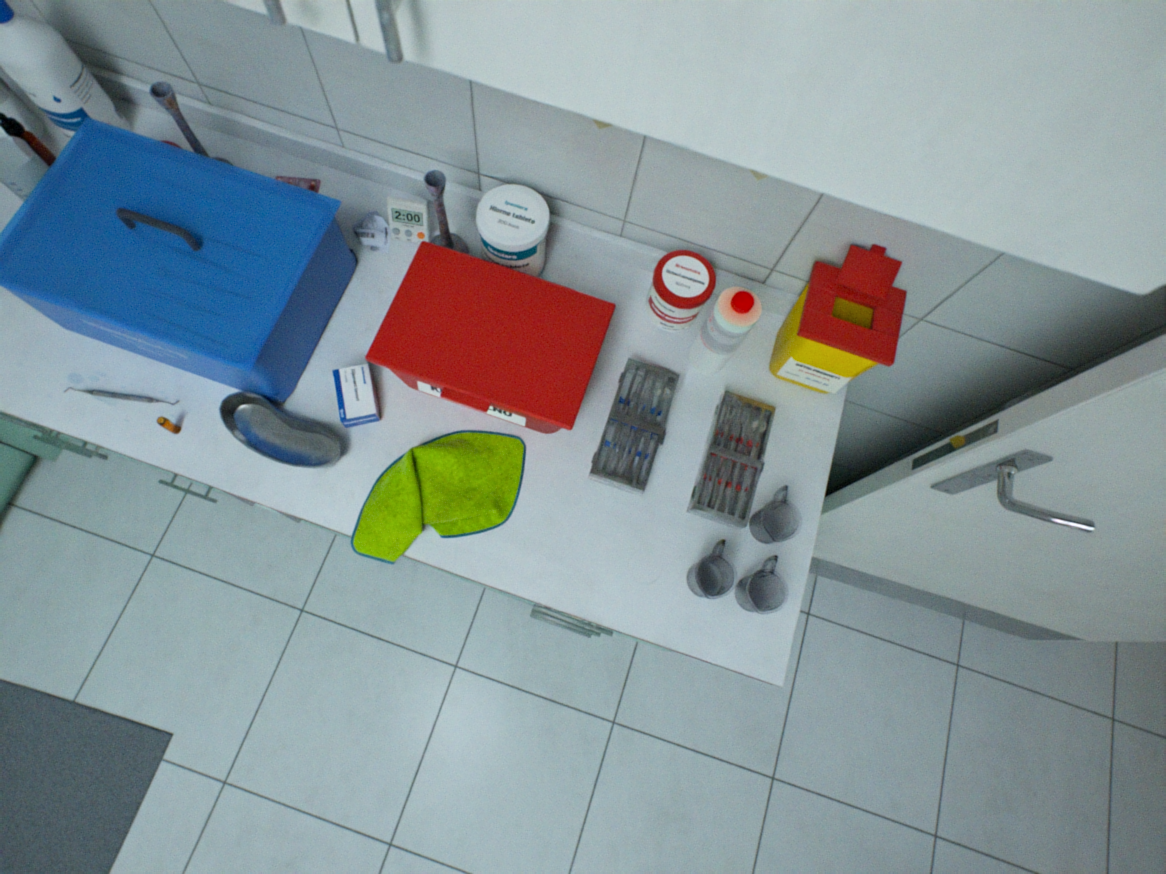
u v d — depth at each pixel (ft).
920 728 5.812
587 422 3.369
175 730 5.422
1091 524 2.866
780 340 3.410
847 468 5.394
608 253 3.632
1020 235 1.328
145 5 3.104
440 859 5.261
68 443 4.683
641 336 3.541
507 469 3.256
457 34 1.329
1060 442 2.643
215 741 5.417
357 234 3.575
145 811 5.231
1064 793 5.724
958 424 4.178
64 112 3.343
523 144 3.136
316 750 5.446
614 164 3.061
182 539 5.902
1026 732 5.860
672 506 3.262
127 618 5.666
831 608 6.092
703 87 1.255
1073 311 2.952
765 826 5.488
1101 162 1.133
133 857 5.131
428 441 3.274
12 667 5.491
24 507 5.898
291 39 2.992
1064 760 5.808
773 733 5.721
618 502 3.251
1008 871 5.505
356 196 3.699
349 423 3.227
